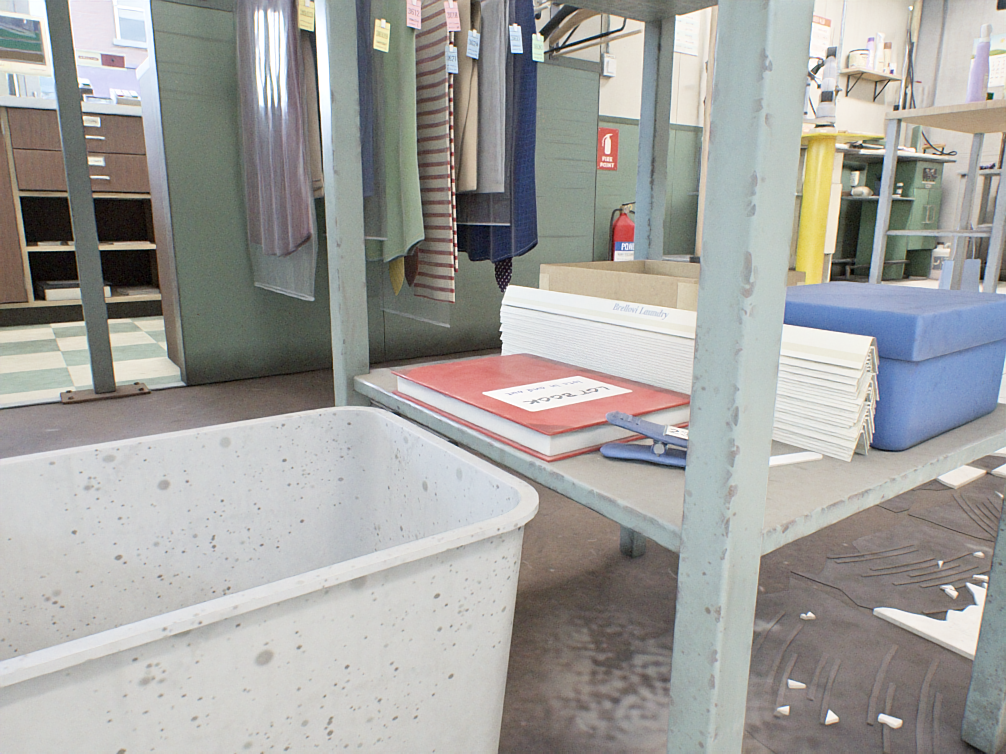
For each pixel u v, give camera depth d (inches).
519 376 22.96
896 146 113.45
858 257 210.76
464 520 15.79
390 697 12.19
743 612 12.88
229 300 76.34
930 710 26.77
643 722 25.98
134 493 16.87
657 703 27.11
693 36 162.10
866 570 37.38
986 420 21.03
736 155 11.06
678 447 18.40
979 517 44.04
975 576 36.51
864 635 31.56
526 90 70.13
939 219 219.90
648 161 33.54
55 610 16.20
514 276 98.04
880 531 42.16
